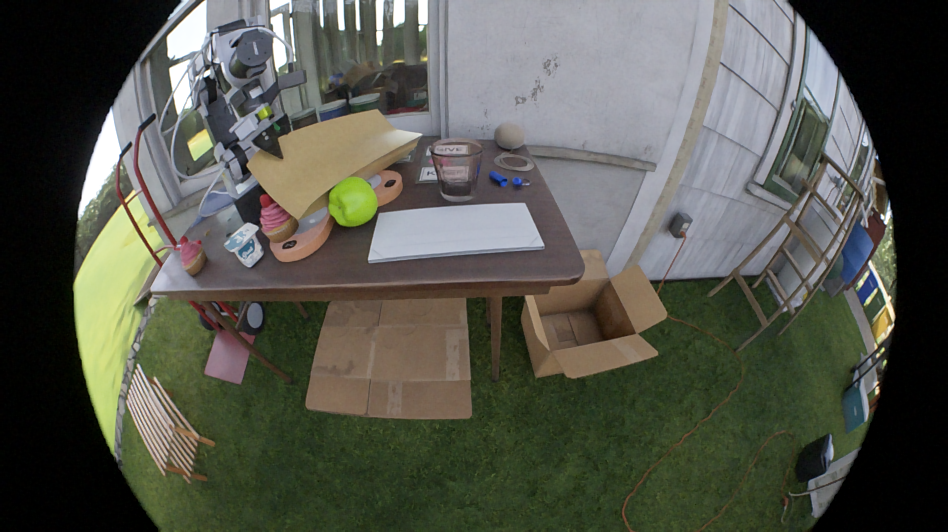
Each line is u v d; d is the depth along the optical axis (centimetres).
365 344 102.1
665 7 31.6
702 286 131.4
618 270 120.8
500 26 43.8
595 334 110.4
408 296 37.8
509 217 40.1
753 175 77.6
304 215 31.1
